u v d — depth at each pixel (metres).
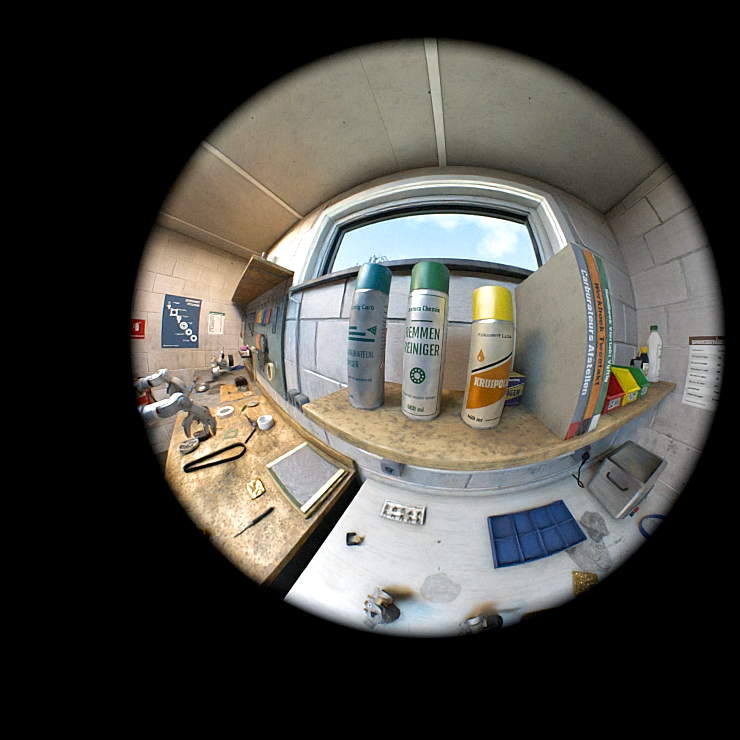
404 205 0.427
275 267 0.313
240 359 0.662
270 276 0.365
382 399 0.204
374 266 0.179
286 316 0.441
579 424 0.078
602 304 0.074
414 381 0.171
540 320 0.181
